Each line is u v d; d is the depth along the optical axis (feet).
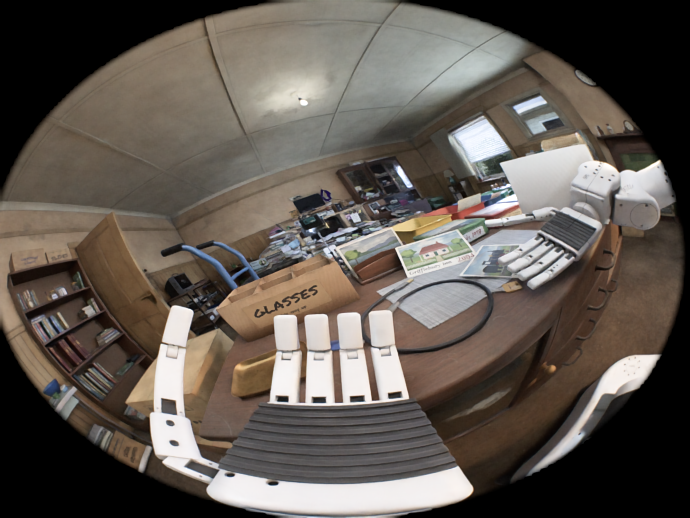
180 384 0.200
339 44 1.801
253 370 0.785
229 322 1.093
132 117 1.998
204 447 0.608
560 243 0.546
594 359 0.844
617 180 0.228
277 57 2.051
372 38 1.495
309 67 2.896
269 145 8.234
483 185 10.876
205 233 12.457
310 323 0.399
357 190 12.902
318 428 0.166
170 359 0.233
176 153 5.185
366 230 11.549
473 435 0.965
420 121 9.768
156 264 8.238
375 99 5.971
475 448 0.714
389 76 3.997
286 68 2.715
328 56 2.416
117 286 3.968
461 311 0.723
